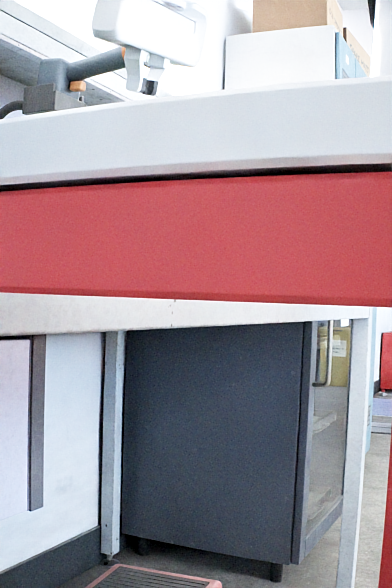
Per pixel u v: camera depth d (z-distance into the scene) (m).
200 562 1.951
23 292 0.157
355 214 0.121
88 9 1.789
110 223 0.144
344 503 1.611
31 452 0.483
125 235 0.143
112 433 1.890
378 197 0.119
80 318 0.527
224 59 2.654
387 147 0.117
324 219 0.123
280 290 0.127
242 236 0.131
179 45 0.795
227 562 1.957
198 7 0.790
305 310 1.096
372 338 3.136
